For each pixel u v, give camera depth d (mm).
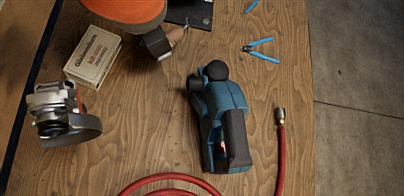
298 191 630
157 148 581
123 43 636
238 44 717
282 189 606
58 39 599
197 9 706
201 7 711
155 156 574
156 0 336
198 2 714
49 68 573
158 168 568
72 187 512
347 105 1846
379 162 1770
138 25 383
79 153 536
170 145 590
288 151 656
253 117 661
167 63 649
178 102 625
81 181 520
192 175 581
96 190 522
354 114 1839
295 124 685
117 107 586
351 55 2017
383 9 2347
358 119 1835
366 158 1750
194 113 626
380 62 2092
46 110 298
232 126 472
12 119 422
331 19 2086
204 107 537
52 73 571
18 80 424
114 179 538
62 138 371
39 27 469
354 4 2240
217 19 726
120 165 550
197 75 622
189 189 570
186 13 693
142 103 603
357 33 2123
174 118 611
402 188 1754
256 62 714
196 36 692
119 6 297
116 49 595
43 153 517
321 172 1625
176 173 561
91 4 301
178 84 639
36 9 440
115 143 561
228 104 485
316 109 1762
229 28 726
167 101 619
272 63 726
